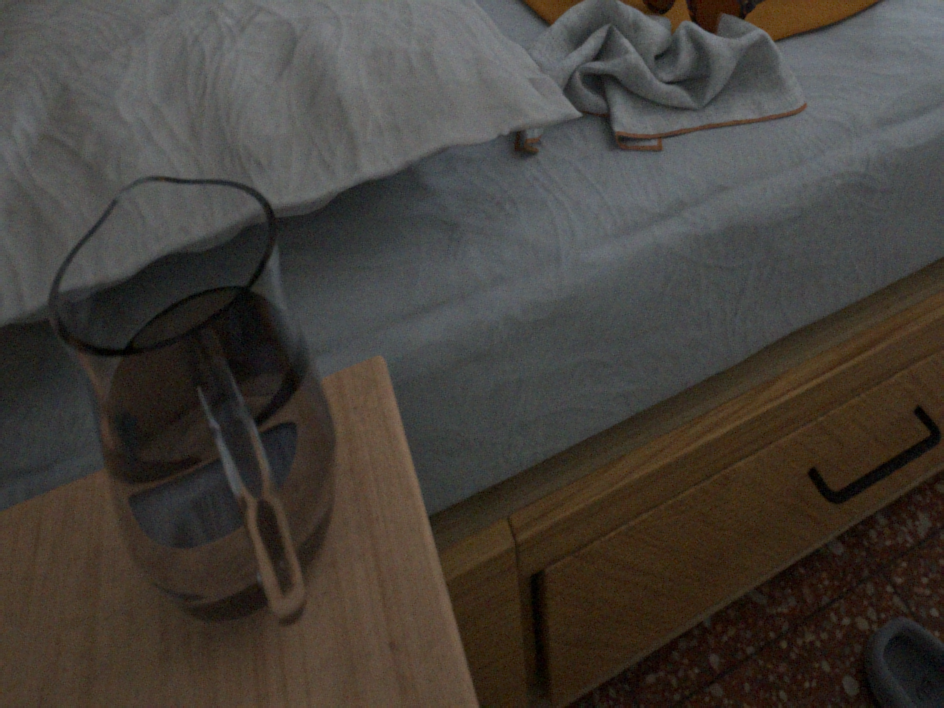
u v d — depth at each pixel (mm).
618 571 671
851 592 842
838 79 708
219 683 306
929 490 928
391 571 337
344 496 364
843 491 731
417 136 523
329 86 510
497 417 569
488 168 621
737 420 665
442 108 530
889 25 776
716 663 794
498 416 569
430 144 520
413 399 525
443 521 615
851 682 777
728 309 640
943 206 727
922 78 713
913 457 758
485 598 601
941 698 752
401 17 565
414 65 536
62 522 359
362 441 386
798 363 720
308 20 545
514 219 577
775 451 708
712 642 809
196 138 483
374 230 567
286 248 554
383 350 509
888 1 813
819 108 676
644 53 676
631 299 582
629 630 720
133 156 462
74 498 368
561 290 552
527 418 584
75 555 347
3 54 519
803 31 761
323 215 579
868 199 667
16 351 496
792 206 624
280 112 502
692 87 693
